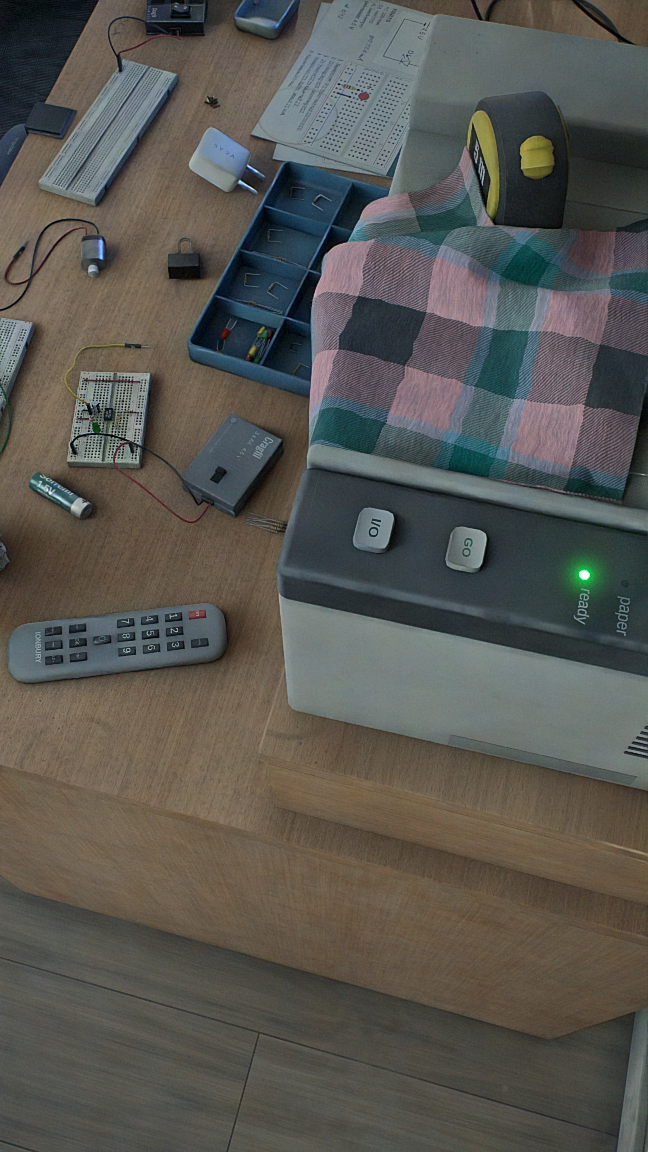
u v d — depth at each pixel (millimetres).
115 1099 1316
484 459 515
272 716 631
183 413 859
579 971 865
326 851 712
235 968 1381
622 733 537
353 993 1368
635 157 593
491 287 535
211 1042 1343
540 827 604
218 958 1386
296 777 645
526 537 473
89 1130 1302
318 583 467
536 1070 1329
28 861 1145
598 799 610
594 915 694
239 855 809
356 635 507
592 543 471
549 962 865
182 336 892
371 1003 1363
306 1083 1323
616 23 1054
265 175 969
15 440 849
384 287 554
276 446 824
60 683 762
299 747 623
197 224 944
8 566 801
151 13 1038
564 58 602
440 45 606
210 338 888
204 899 1054
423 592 461
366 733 626
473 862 708
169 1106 1313
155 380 873
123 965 1382
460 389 532
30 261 927
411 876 707
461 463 514
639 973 807
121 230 941
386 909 846
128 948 1391
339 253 560
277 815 722
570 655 471
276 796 698
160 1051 1339
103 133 981
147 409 858
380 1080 1325
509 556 469
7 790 822
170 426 854
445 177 594
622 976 835
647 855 598
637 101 587
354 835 716
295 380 849
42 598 790
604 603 459
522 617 457
